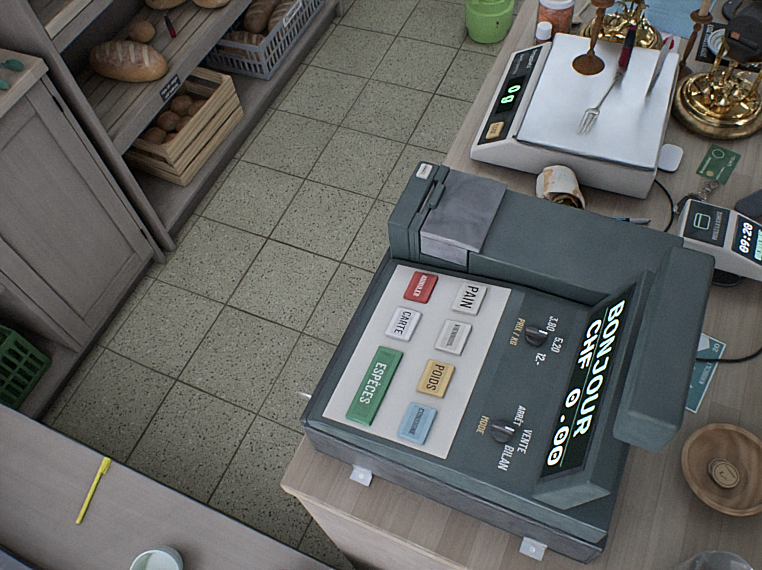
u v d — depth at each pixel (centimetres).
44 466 145.7
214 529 134.6
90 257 194.8
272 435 191.6
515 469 72.9
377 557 114.9
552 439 72.5
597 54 118.8
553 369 79.0
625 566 81.4
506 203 89.5
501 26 269.7
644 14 126.4
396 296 90.0
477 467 73.4
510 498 72.5
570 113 111.4
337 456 90.4
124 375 207.3
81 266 192.4
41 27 153.4
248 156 254.8
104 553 134.0
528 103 116.6
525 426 75.5
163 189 234.7
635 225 85.4
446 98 261.7
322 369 201.7
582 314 82.7
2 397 194.7
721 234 96.2
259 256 227.7
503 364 80.0
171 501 138.6
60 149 171.5
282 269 223.8
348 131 256.9
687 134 119.2
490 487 72.4
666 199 111.7
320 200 238.9
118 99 202.2
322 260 224.2
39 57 161.8
